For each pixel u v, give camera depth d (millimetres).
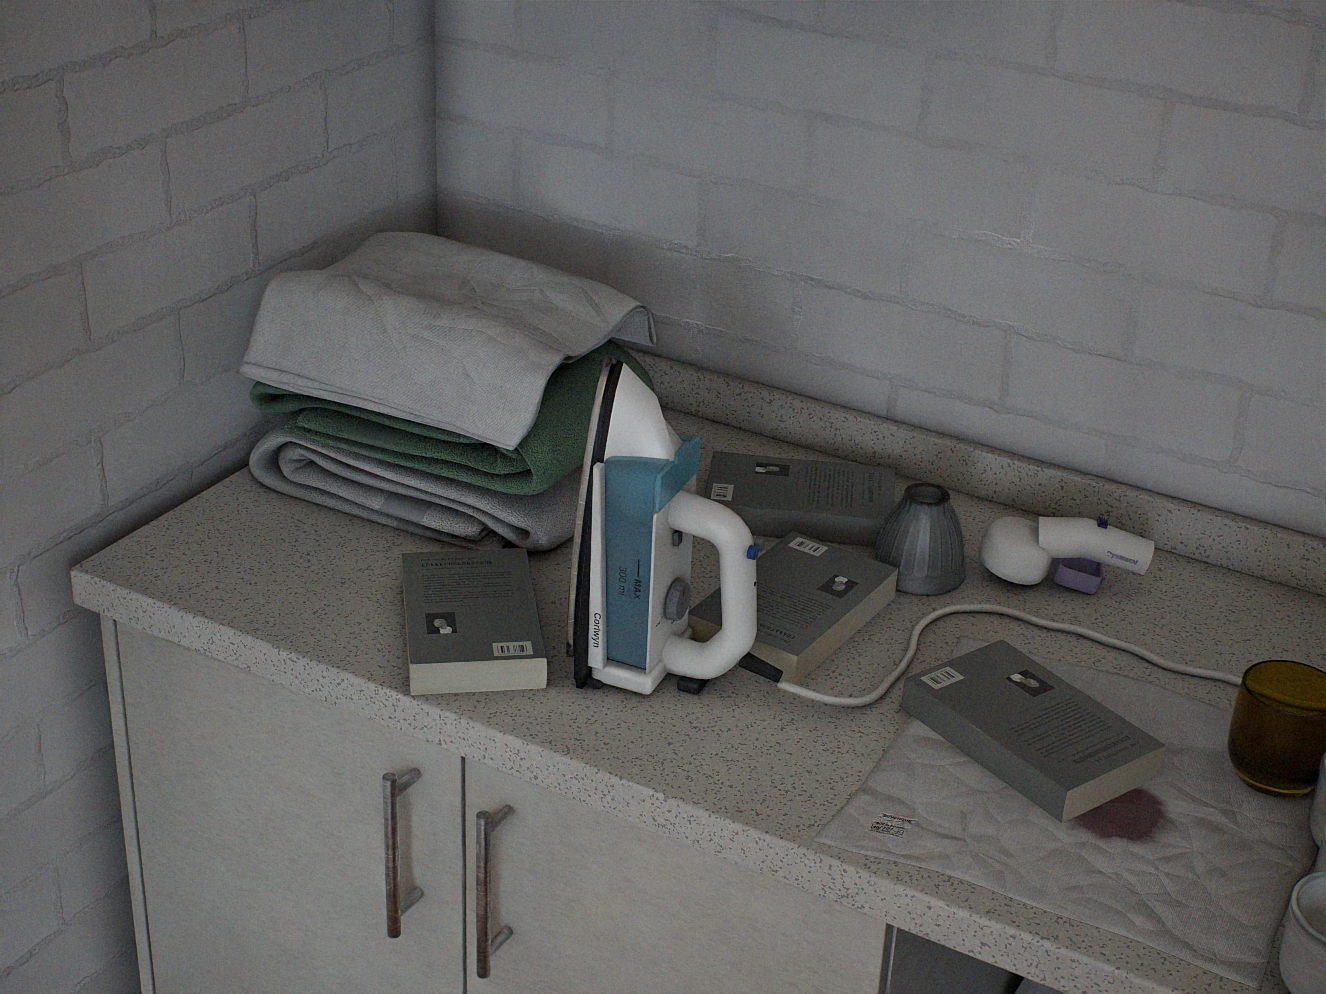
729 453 1895
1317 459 1729
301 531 1783
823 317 1927
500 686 1567
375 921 1737
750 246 1936
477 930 1604
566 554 1767
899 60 1778
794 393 1980
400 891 1703
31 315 1629
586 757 1494
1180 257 1719
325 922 1775
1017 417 1863
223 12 1735
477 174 2070
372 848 1699
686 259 1980
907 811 1451
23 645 1729
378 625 1647
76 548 1755
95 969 1948
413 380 1717
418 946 1721
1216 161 1669
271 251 1885
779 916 1486
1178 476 1803
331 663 1593
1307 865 1415
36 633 1739
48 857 1837
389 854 1621
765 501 1811
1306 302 1678
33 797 1795
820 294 1918
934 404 1903
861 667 1623
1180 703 1595
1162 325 1752
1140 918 1355
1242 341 1721
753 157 1894
